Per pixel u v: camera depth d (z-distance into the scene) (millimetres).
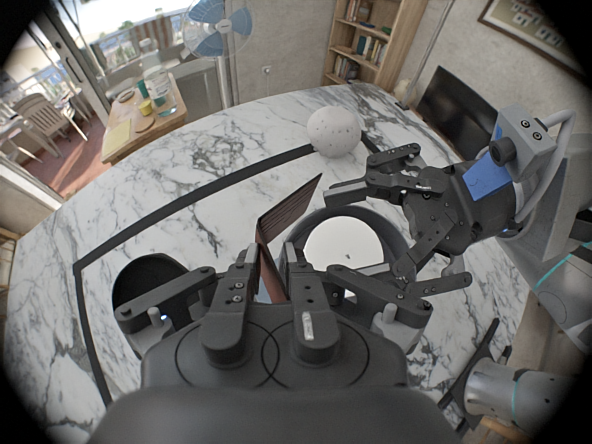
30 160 1383
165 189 453
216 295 67
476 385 220
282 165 508
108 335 270
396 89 1132
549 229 67
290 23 967
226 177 480
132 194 439
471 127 798
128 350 267
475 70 642
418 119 721
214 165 495
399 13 634
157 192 447
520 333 887
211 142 534
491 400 170
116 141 536
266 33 978
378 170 162
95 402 182
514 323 328
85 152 1473
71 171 1332
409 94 668
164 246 388
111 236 379
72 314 263
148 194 443
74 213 389
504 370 192
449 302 372
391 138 613
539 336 844
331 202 171
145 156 502
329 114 446
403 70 1119
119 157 570
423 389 273
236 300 64
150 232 398
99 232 378
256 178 484
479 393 202
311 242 311
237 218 433
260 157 516
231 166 496
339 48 1250
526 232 90
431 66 896
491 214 97
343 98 704
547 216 68
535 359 741
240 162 504
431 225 128
